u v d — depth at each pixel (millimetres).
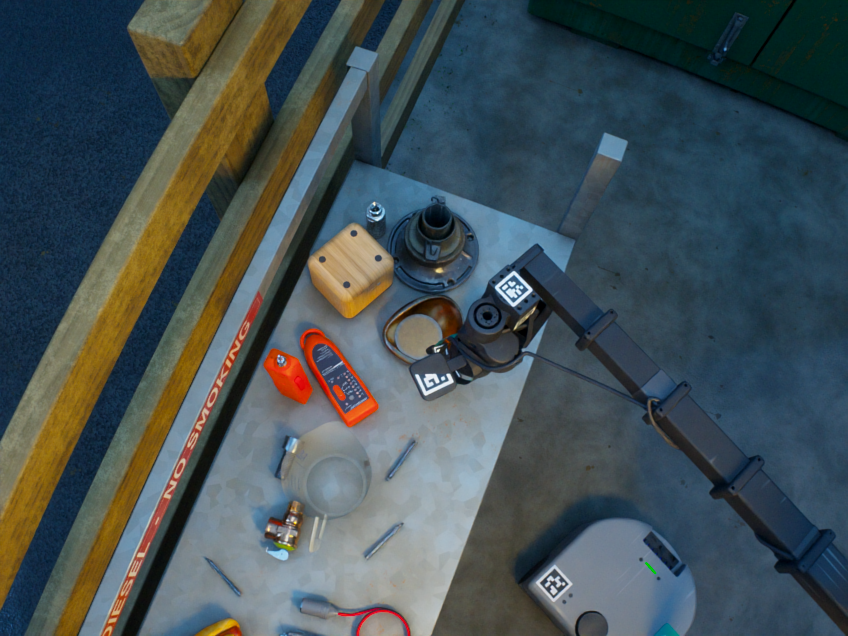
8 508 695
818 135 2210
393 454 1146
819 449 1927
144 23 780
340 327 1201
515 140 2165
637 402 817
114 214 2067
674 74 2252
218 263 1048
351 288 1114
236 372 1304
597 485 1888
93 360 768
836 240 2107
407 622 1076
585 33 2262
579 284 2042
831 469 1912
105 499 951
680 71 2257
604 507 1873
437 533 1114
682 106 2219
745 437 1933
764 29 1908
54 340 738
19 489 705
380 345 1194
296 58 2228
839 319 2036
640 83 2237
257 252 950
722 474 779
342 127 1024
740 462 783
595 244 2077
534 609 1798
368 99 1098
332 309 1209
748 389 1970
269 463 1137
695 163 2163
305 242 1408
